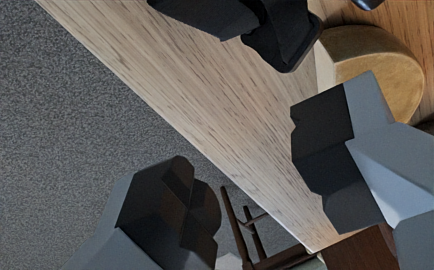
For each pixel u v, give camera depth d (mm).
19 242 1796
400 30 287
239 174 374
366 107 62
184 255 79
